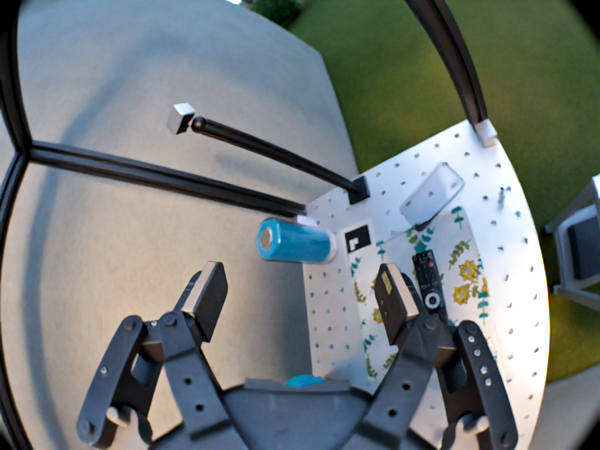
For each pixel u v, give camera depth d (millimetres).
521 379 178
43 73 294
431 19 140
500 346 238
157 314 531
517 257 251
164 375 473
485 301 285
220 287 108
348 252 553
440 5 117
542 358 159
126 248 524
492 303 275
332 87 1955
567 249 396
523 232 246
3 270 198
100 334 393
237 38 1205
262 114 1099
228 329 662
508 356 224
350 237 556
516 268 250
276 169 1037
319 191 1206
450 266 354
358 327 490
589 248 265
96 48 487
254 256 819
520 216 253
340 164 1465
